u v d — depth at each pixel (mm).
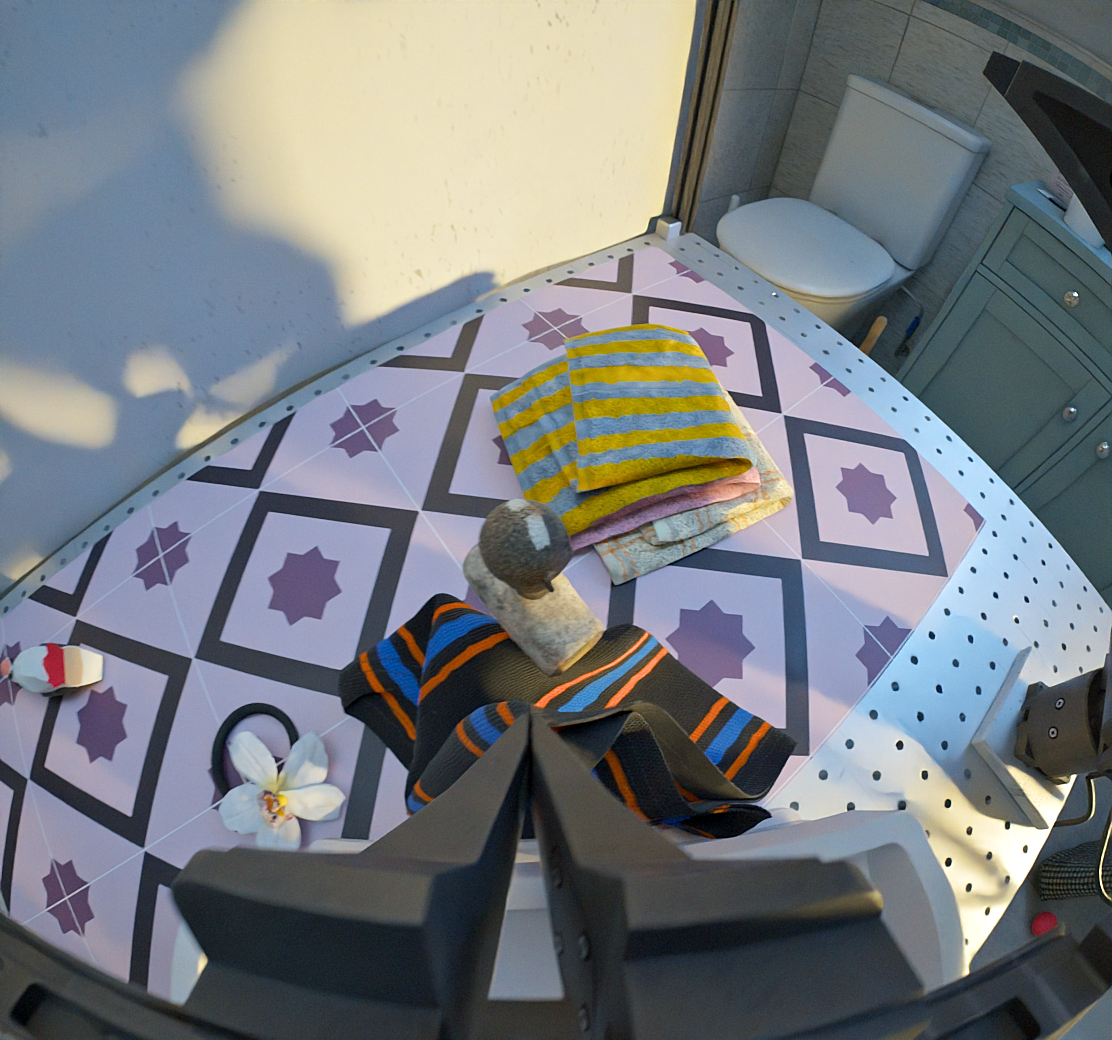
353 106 231
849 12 784
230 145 207
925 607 287
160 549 293
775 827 219
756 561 302
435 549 300
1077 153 52
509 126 309
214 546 296
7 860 176
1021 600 292
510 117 303
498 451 336
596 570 297
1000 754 229
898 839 132
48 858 185
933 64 726
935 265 1073
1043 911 659
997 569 304
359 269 324
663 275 440
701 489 288
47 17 83
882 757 245
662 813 187
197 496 314
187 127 184
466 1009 53
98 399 255
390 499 316
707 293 430
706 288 434
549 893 83
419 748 233
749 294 437
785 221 989
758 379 377
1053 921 599
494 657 231
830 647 275
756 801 216
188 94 170
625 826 70
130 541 295
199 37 148
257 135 212
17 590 272
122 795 215
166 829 210
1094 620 283
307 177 251
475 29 232
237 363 319
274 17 162
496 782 83
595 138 354
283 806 208
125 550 292
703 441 274
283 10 162
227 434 344
